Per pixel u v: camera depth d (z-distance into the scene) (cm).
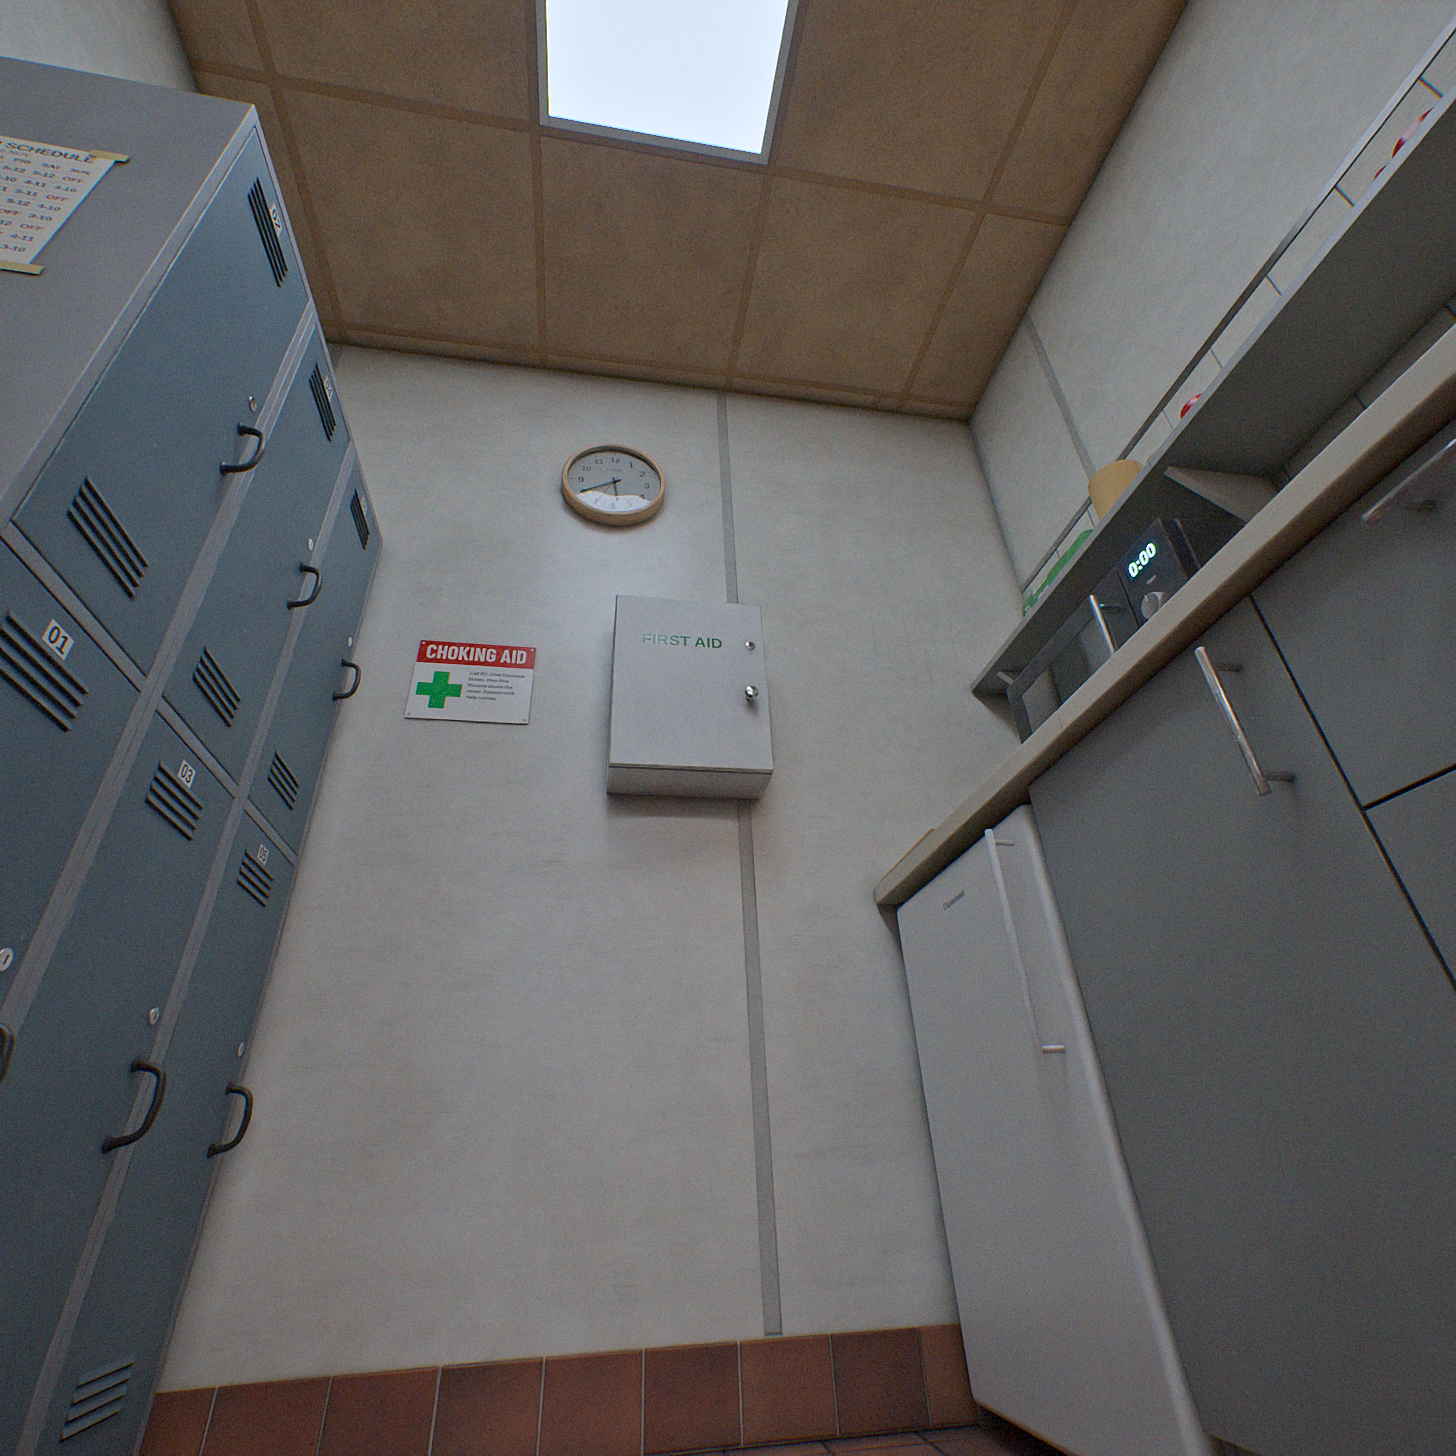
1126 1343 89.3
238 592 120.5
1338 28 138.2
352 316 230.5
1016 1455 112.5
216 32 174.2
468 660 185.6
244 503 120.9
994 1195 118.5
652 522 220.5
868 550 229.3
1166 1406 83.1
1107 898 98.6
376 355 238.4
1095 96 190.1
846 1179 141.1
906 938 157.2
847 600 217.3
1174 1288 84.2
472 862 160.5
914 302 233.2
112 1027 94.5
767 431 250.6
